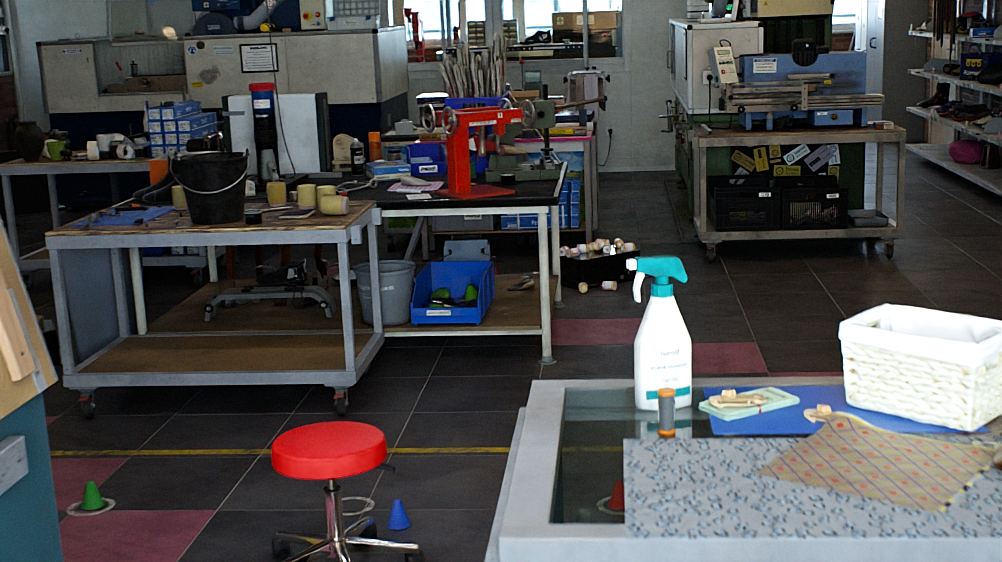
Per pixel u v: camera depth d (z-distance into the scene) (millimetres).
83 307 5902
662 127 11885
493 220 8147
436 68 11916
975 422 1904
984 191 10010
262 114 6073
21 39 12218
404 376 5604
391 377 5601
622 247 7328
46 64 10521
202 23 10552
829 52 7861
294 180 6235
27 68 12277
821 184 8153
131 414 5219
